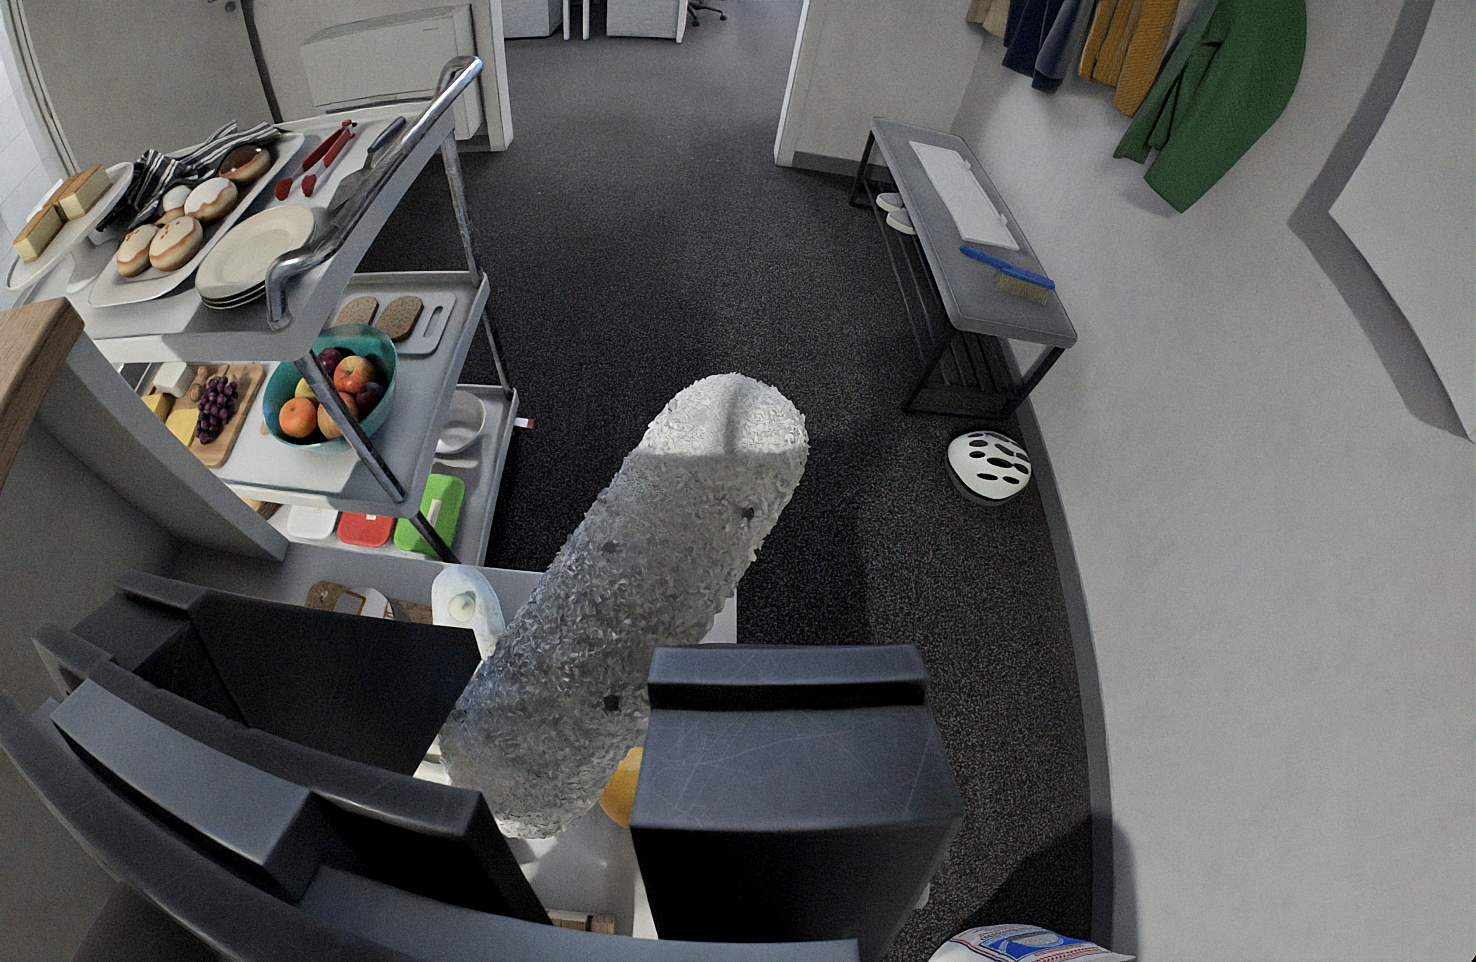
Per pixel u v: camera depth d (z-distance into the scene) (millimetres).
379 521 1031
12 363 136
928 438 1520
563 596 127
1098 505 1208
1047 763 1055
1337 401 531
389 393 740
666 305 1687
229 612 59
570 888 334
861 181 2008
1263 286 688
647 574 128
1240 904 457
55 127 698
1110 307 1172
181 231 458
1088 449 1263
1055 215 1377
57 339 163
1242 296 746
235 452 754
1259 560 695
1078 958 570
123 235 531
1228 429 801
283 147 609
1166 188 825
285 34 1460
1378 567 420
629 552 130
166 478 297
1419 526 343
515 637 129
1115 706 1021
